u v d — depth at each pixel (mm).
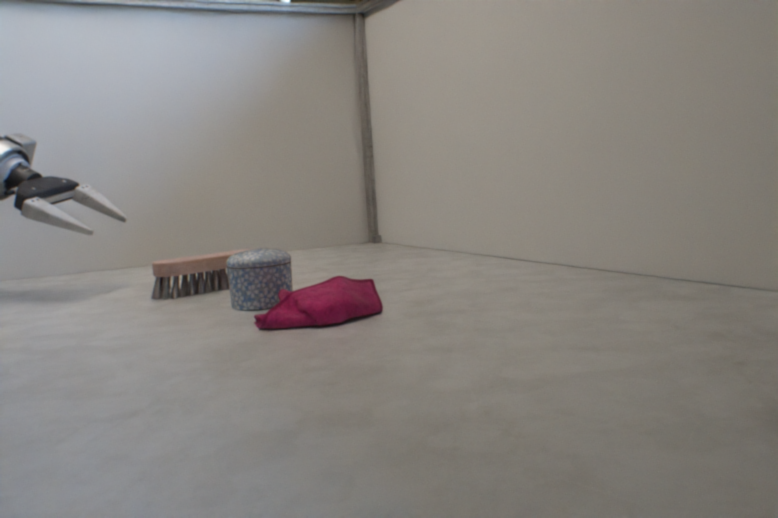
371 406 567
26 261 1632
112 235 1694
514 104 1341
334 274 1349
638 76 1075
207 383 667
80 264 1673
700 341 702
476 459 452
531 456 452
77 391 676
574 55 1189
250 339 839
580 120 1190
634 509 381
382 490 418
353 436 505
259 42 1791
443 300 1003
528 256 1349
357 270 1383
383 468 448
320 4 1823
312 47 1843
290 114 1834
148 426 561
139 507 422
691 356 653
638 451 453
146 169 1712
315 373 673
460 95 1501
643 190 1086
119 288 1362
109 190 1685
